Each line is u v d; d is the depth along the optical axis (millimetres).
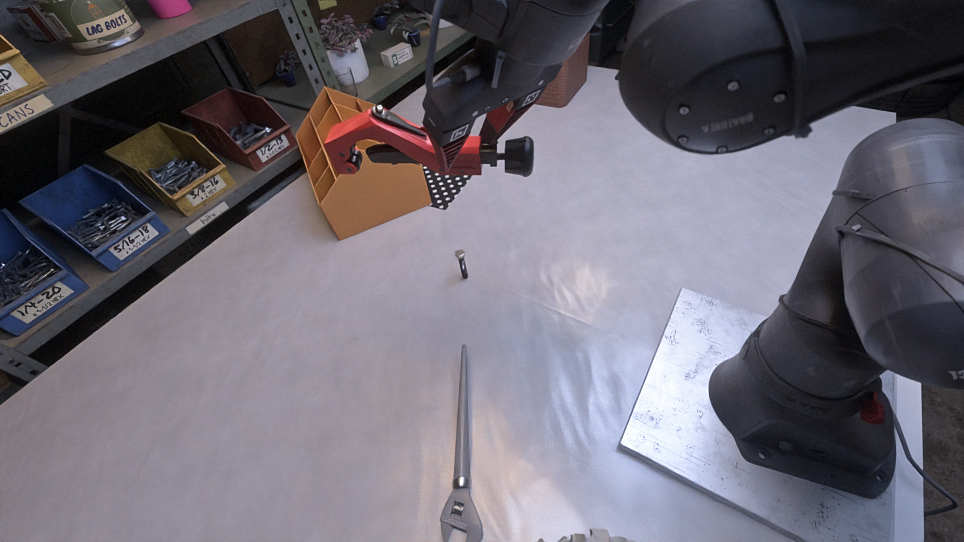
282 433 636
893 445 510
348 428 630
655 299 724
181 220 955
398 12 1786
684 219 843
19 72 651
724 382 557
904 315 259
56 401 717
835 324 387
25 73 657
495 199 950
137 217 919
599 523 514
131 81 1117
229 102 1149
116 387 723
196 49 1221
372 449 605
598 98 1201
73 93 707
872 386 440
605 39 2648
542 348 685
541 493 543
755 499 498
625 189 924
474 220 910
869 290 286
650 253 794
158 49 787
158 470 617
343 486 575
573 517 521
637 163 981
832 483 491
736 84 172
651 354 656
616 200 903
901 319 261
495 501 543
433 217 932
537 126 1136
